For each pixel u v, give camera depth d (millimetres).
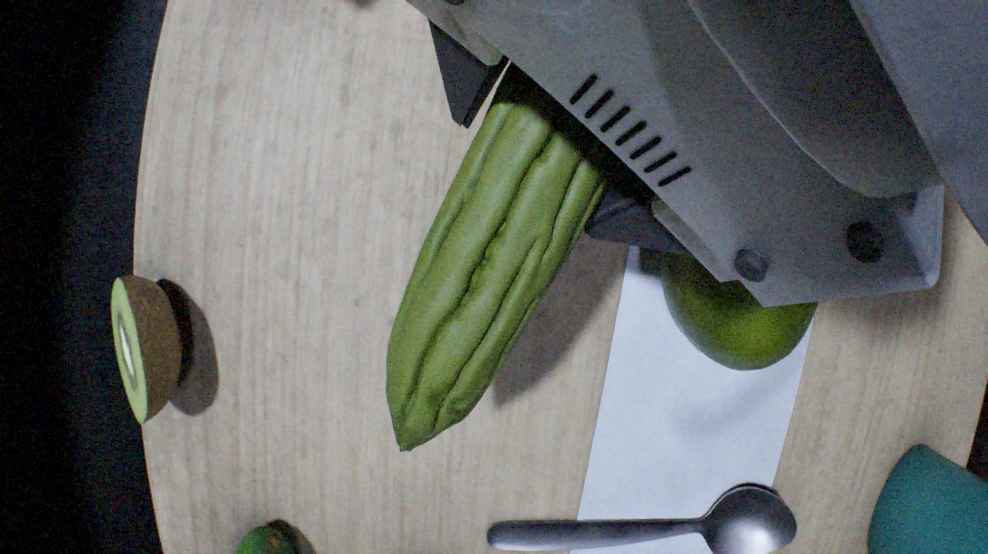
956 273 302
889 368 292
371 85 191
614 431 243
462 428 226
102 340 683
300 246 194
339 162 193
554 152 109
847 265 66
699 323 187
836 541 308
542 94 105
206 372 189
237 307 190
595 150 112
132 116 637
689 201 78
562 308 228
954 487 254
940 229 57
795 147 55
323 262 198
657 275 235
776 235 71
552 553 248
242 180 181
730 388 256
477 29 68
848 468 296
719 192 71
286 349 199
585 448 242
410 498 225
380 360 211
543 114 106
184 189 173
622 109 68
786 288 81
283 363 200
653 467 253
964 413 339
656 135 69
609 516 252
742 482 270
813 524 296
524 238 112
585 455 243
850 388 283
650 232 115
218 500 199
